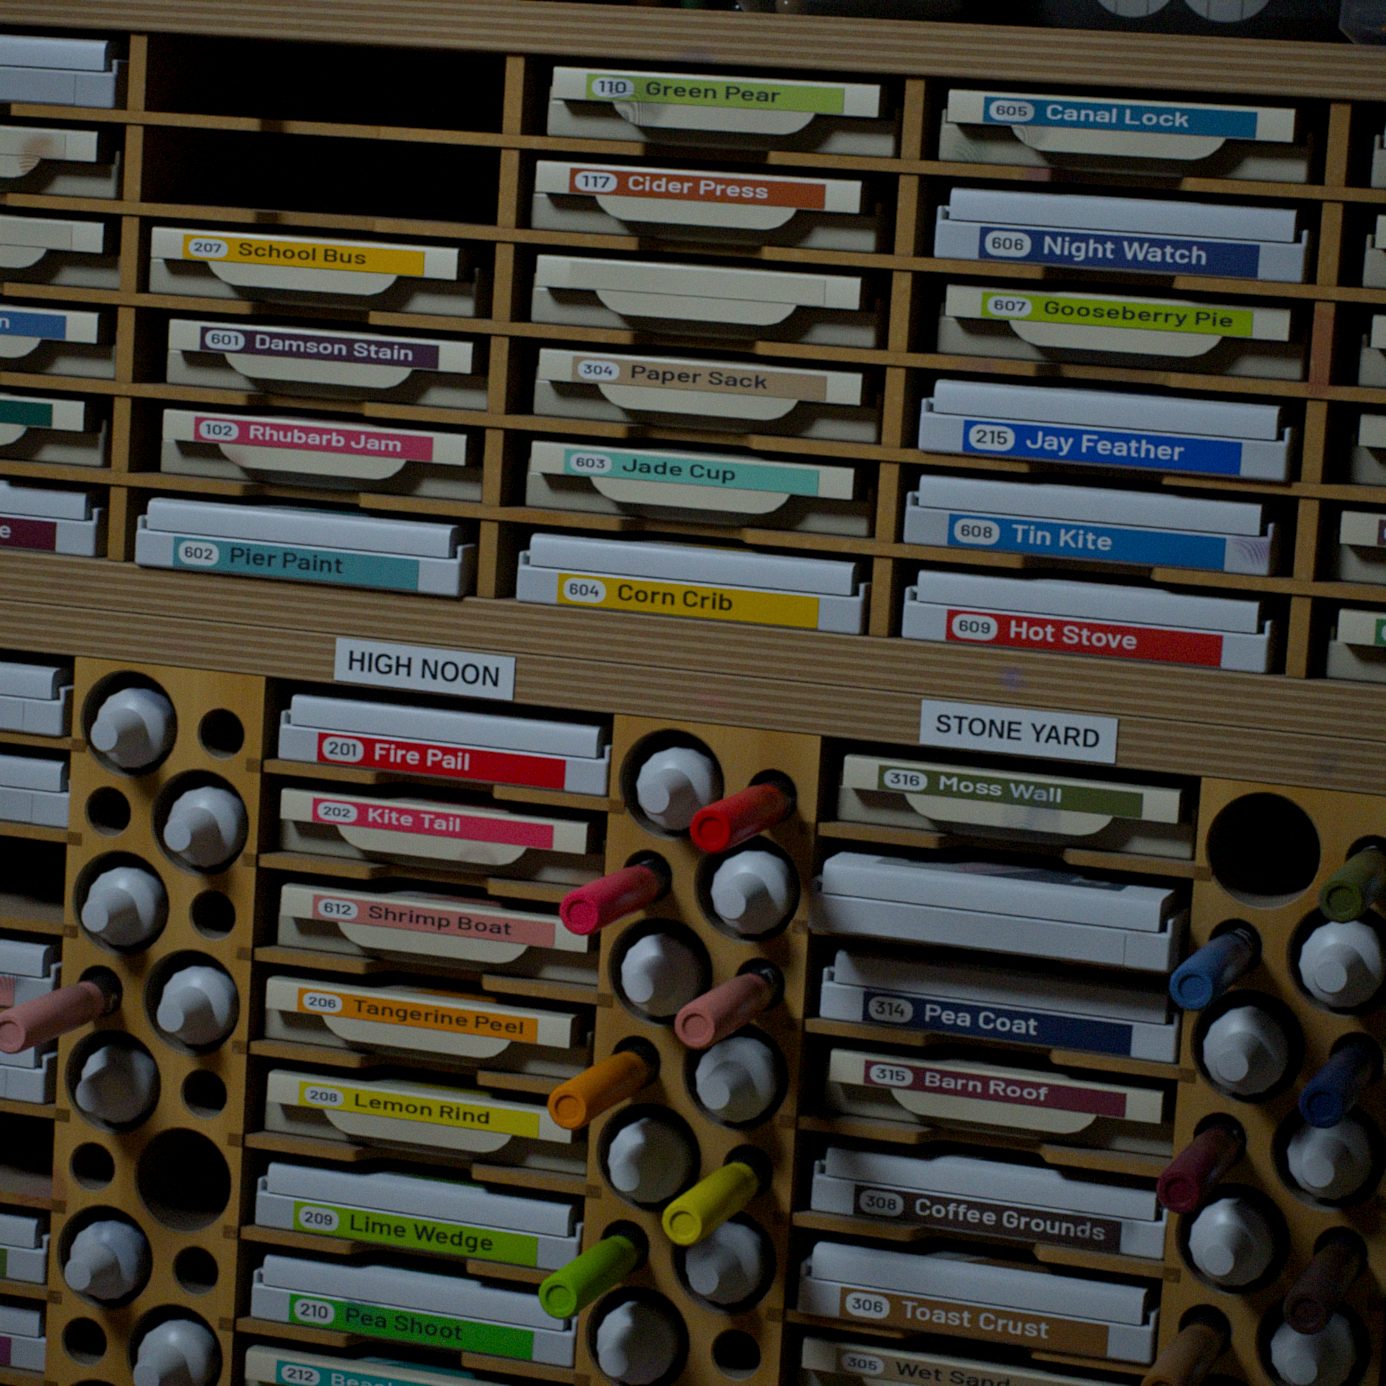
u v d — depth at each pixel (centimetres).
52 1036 106.8
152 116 107.6
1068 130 100.0
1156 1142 102.8
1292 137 98.3
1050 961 104.8
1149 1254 102.7
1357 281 101.6
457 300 106.0
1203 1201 102.9
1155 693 100.8
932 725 102.5
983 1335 103.6
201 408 109.6
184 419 108.4
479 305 106.2
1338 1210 100.7
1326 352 98.9
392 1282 109.0
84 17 107.8
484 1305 108.2
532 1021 106.6
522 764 106.3
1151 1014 101.9
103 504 110.8
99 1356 112.5
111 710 109.2
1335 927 99.8
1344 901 94.8
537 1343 107.8
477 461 107.0
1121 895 100.6
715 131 103.3
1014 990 102.9
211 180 112.1
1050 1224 103.4
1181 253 99.8
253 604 107.9
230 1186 114.9
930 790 102.8
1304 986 101.1
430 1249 108.5
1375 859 97.7
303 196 118.2
